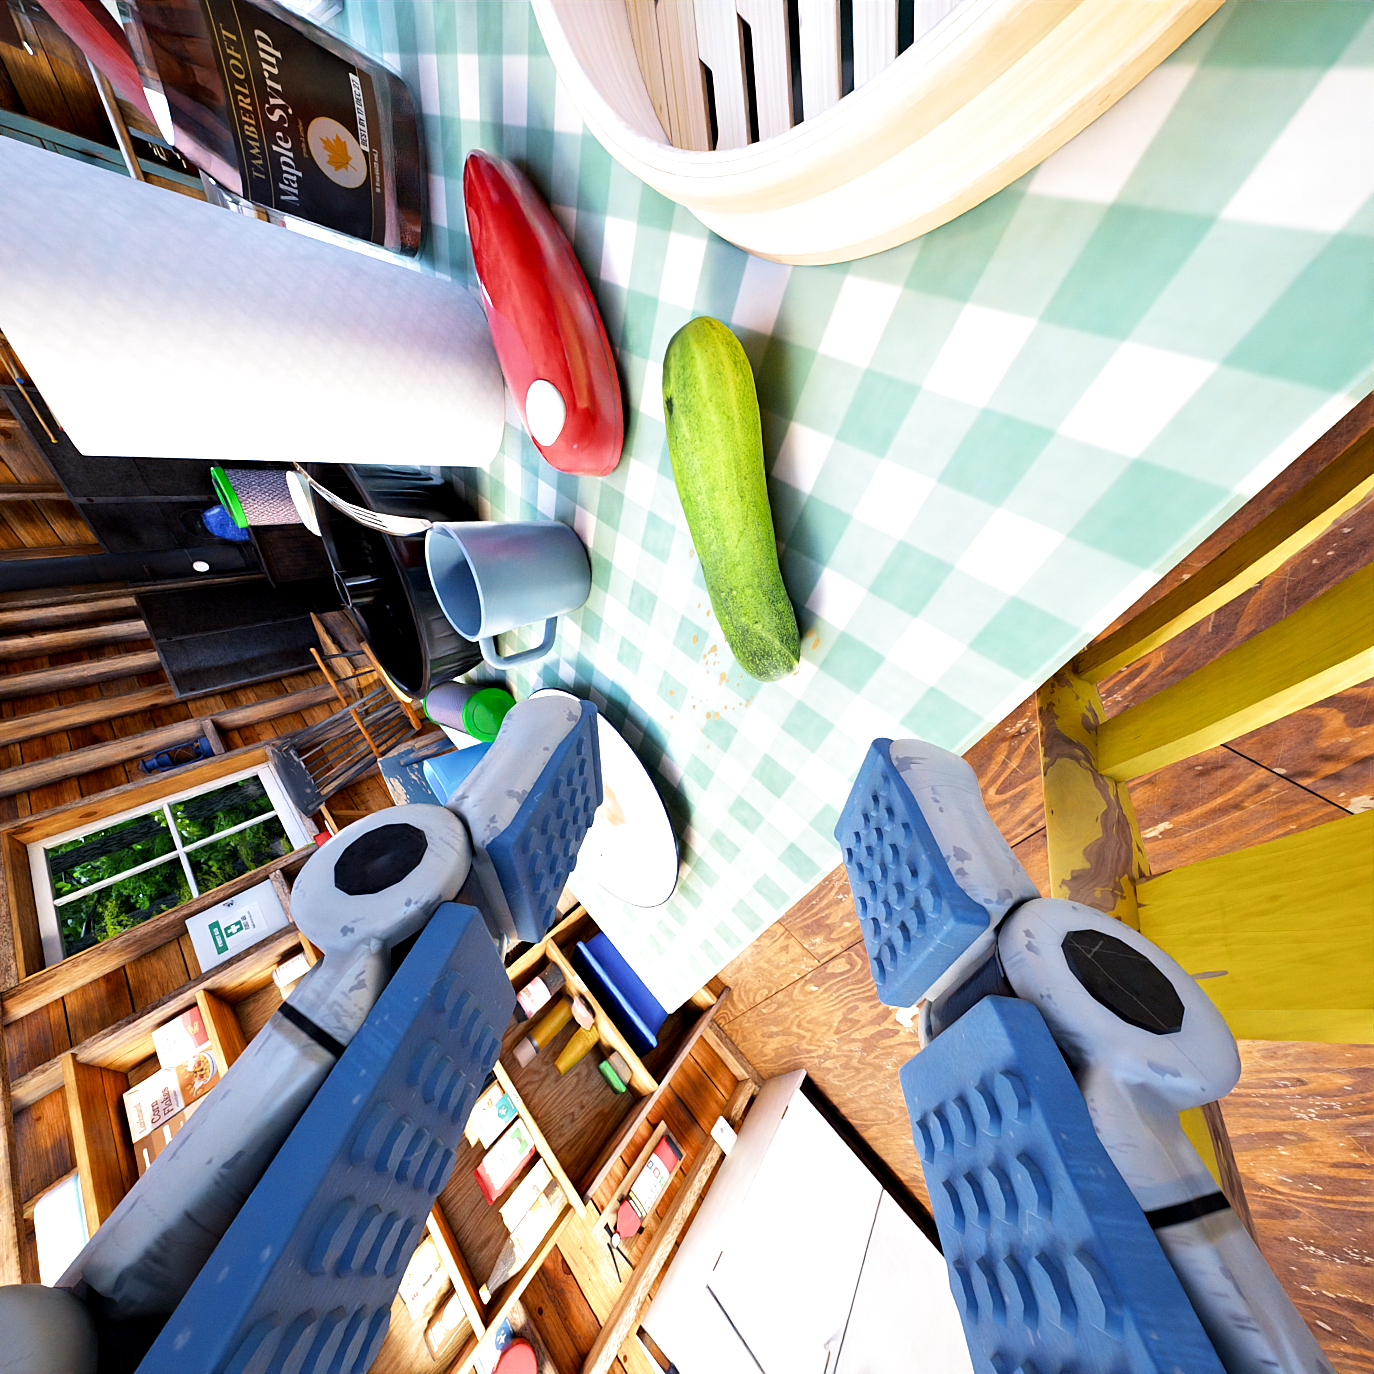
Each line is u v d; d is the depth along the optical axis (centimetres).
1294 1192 78.4
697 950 44.3
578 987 177.6
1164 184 11.3
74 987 171.4
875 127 10.2
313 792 235.3
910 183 12.6
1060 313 13.2
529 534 29.5
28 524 268.4
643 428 25.1
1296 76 9.7
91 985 174.5
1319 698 14.0
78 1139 122.5
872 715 22.1
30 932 175.0
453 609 32.0
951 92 9.6
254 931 191.7
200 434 23.4
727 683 28.0
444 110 26.4
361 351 25.5
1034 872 88.2
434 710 55.2
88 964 169.9
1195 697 18.0
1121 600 14.6
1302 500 21.4
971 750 87.8
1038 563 15.7
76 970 167.9
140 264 19.2
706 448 18.2
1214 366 11.8
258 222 23.0
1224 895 11.7
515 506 36.9
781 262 17.3
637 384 24.3
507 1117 147.0
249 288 21.7
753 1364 118.3
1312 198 10.1
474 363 30.2
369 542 51.1
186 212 20.6
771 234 15.8
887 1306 132.7
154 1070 153.3
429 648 39.7
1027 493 15.2
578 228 23.2
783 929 150.5
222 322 21.3
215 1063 151.3
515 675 49.5
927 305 15.1
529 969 193.6
